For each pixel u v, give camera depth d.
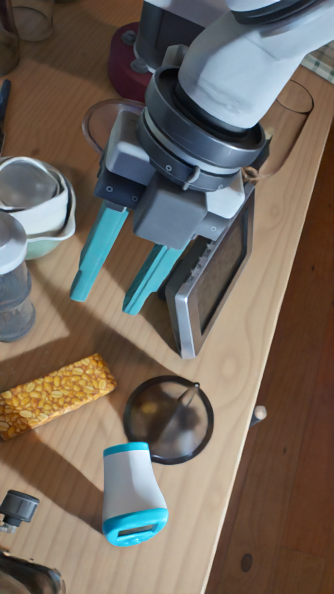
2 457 0.413
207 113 0.226
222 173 0.249
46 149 0.565
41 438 0.434
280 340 1.698
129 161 0.240
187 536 0.455
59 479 0.427
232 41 0.201
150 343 0.522
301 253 1.914
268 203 0.687
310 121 0.814
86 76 0.642
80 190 0.563
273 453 1.508
